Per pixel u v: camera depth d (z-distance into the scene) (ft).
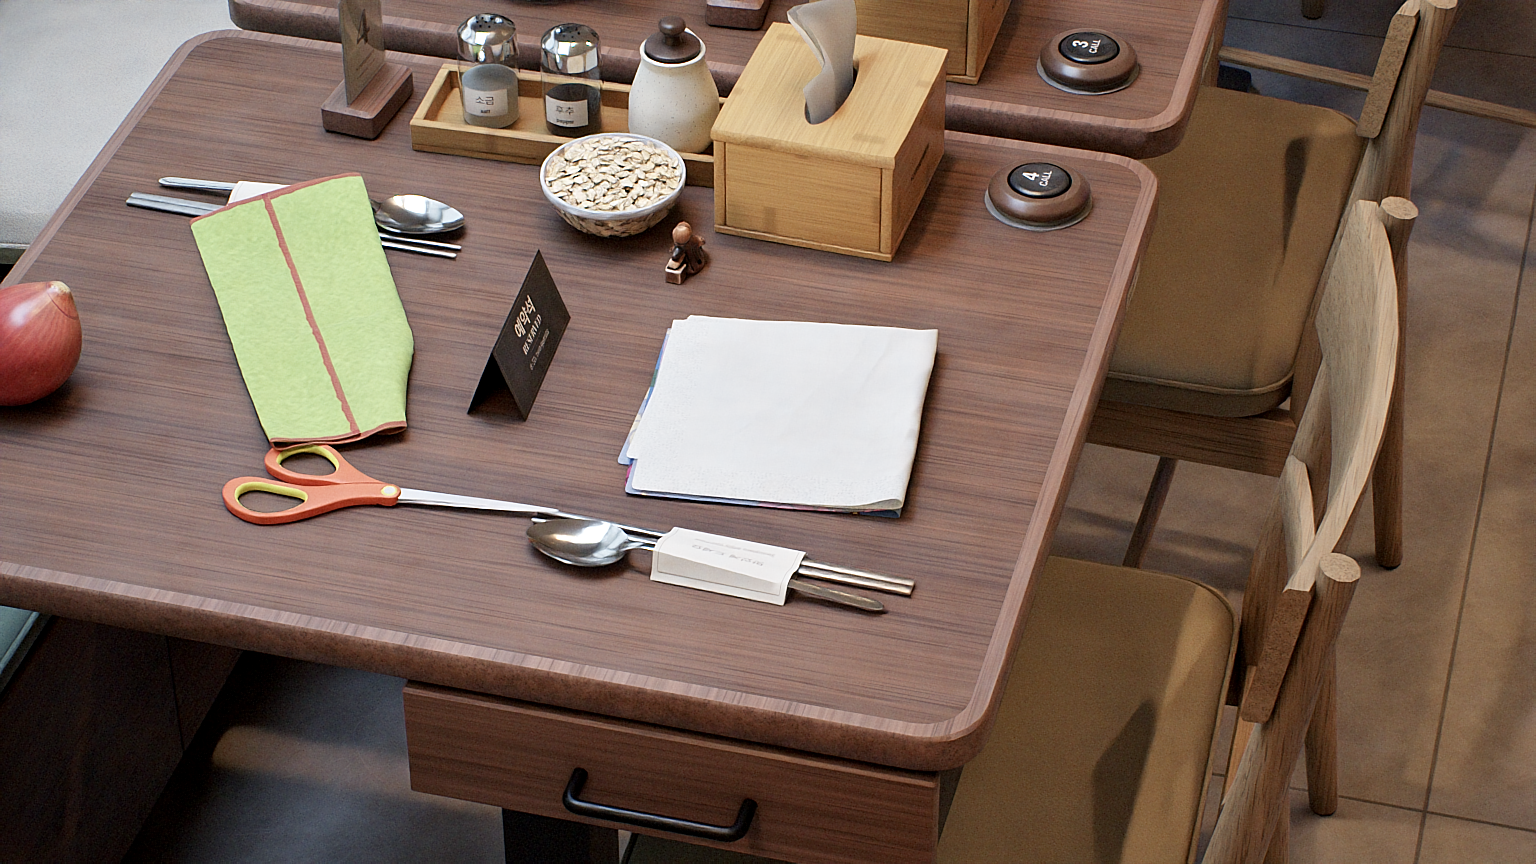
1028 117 8.054
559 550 6.835
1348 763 9.839
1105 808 7.575
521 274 7.573
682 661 6.608
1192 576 10.463
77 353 7.167
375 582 6.786
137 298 7.508
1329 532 6.591
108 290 7.531
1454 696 10.052
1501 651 10.201
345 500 6.946
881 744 6.473
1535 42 12.764
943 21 8.065
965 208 7.762
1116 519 10.669
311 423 7.146
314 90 8.140
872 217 7.543
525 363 7.214
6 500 6.982
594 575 6.801
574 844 8.150
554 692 6.610
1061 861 7.452
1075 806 7.578
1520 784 9.772
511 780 6.775
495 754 6.743
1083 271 7.577
